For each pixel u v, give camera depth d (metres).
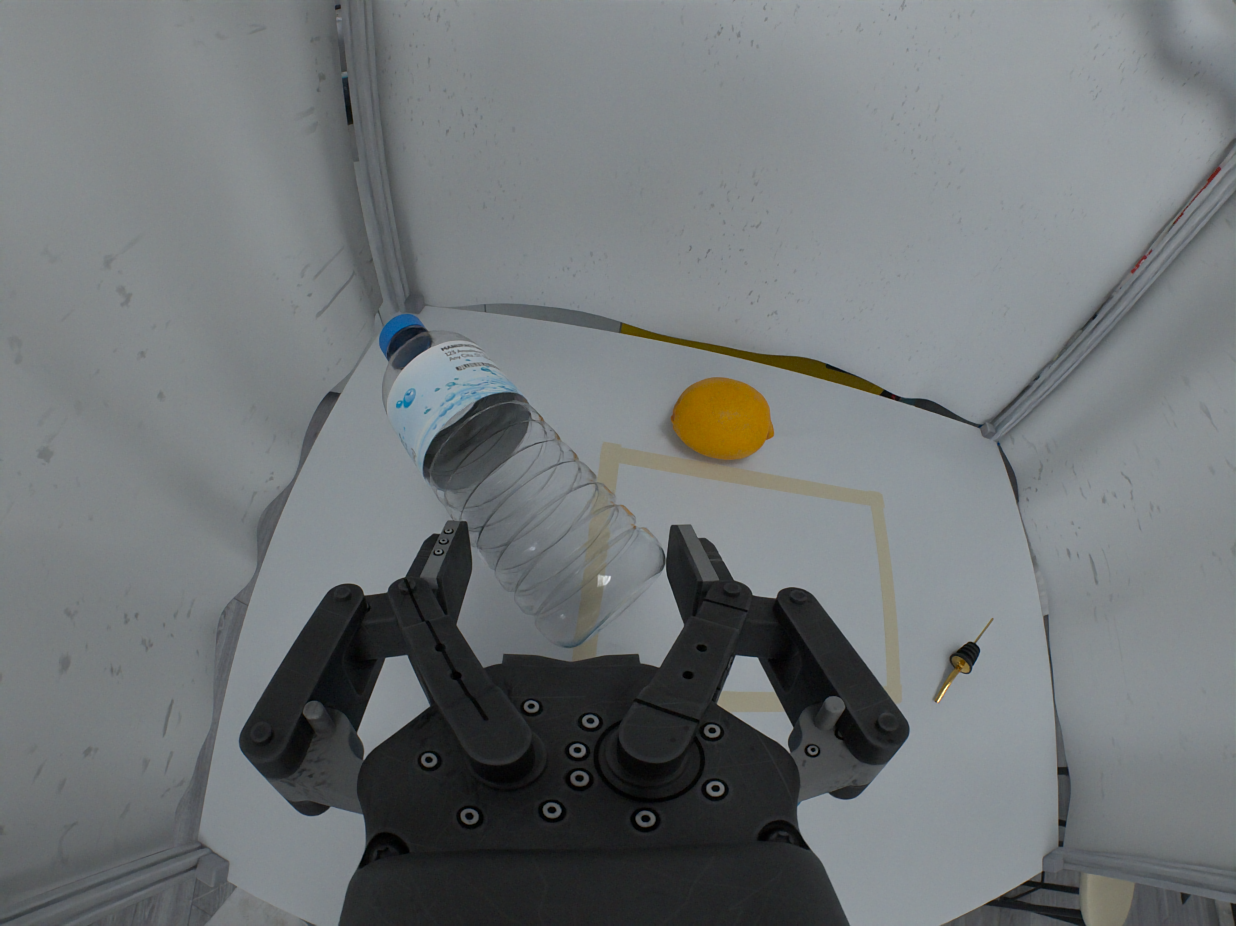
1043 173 0.233
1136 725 0.188
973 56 0.179
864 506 0.413
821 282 0.420
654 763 0.056
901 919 0.173
